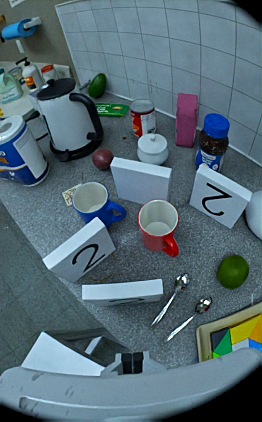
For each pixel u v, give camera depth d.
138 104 0.590
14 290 1.365
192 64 0.469
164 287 0.407
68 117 0.558
